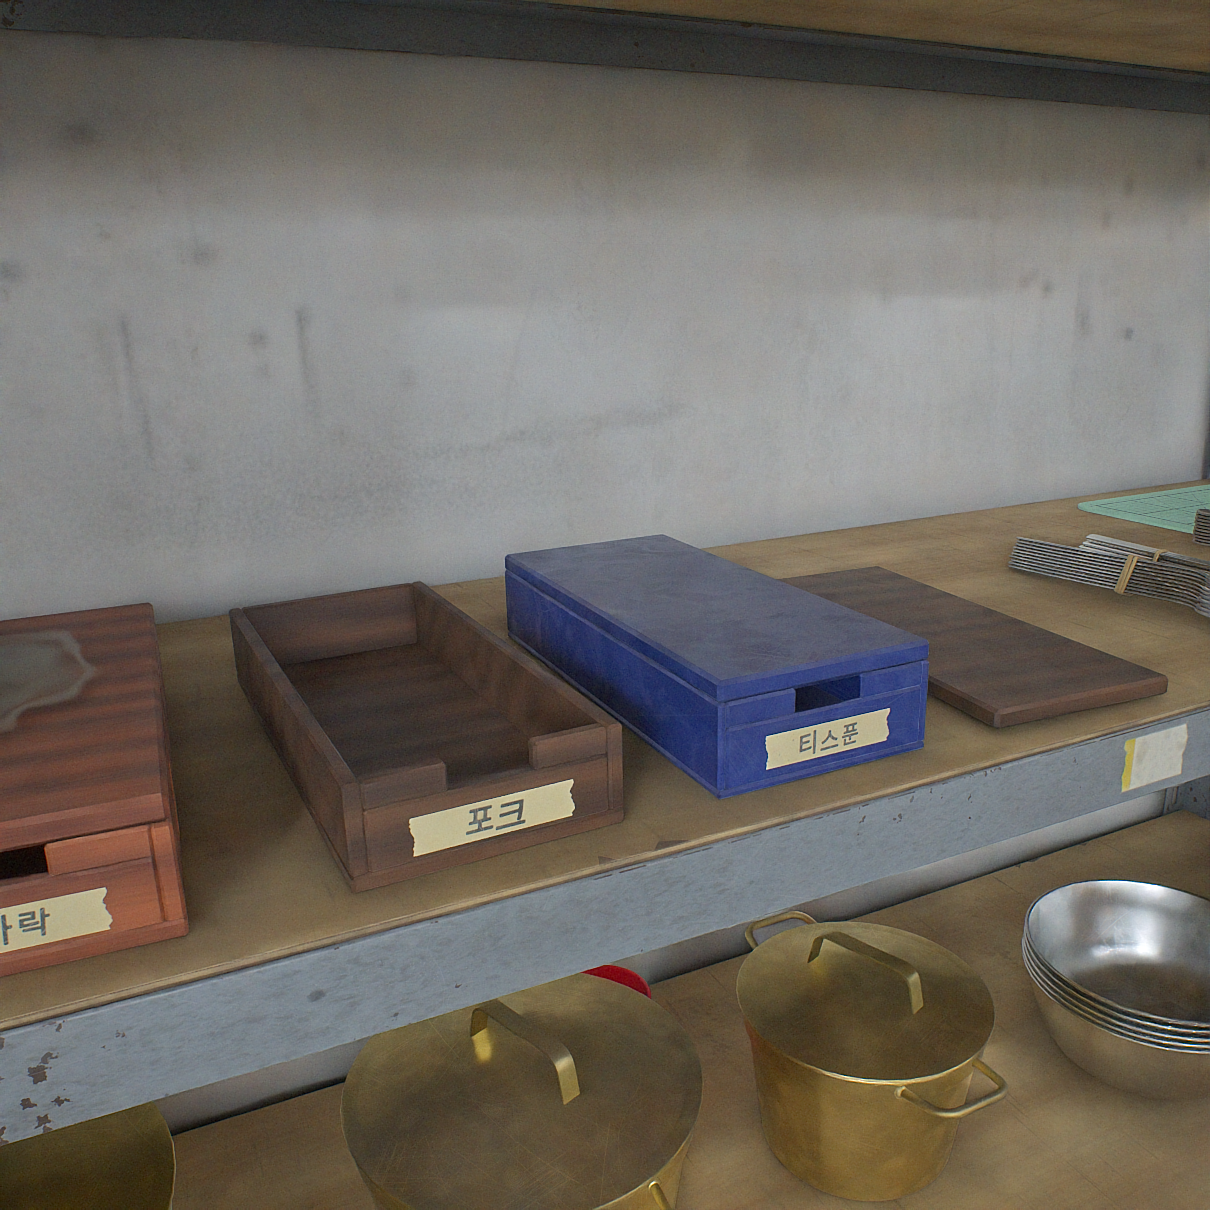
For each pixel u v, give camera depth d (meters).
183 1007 0.353
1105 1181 0.775
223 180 0.710
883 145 0.926
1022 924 1.094
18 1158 0.565
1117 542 0.844
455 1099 0.645
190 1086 0.361
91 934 0.362
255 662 0.544
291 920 0.385
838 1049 0.732
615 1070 0.668
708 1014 0.971
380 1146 0.621
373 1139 0.627
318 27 0.696
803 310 0.931
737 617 0.540
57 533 0.718
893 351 0.983
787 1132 0.774
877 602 0.706
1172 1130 0.820
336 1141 0.832
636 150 0.830
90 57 0.660
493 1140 0.615
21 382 0.688
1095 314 1.082
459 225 0.785
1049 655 0.599
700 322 0.890
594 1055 0.680
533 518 0.868
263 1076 0.883
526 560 0.664
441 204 0.776
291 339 0.754
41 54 0.649
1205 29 0.831
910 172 0.944
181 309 0.718
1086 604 0.737
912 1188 0.762
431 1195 0.587
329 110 0.728
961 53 0.898
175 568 0.757
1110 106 1.026
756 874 0.449
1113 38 0.861
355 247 0.757
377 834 0.399
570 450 0.867
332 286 0.757
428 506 0.827
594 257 0.836
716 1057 0.916
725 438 0.928
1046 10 0.769
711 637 0.510
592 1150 0.611
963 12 0.773
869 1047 0.731
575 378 0.854
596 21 0.769
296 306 0.750
